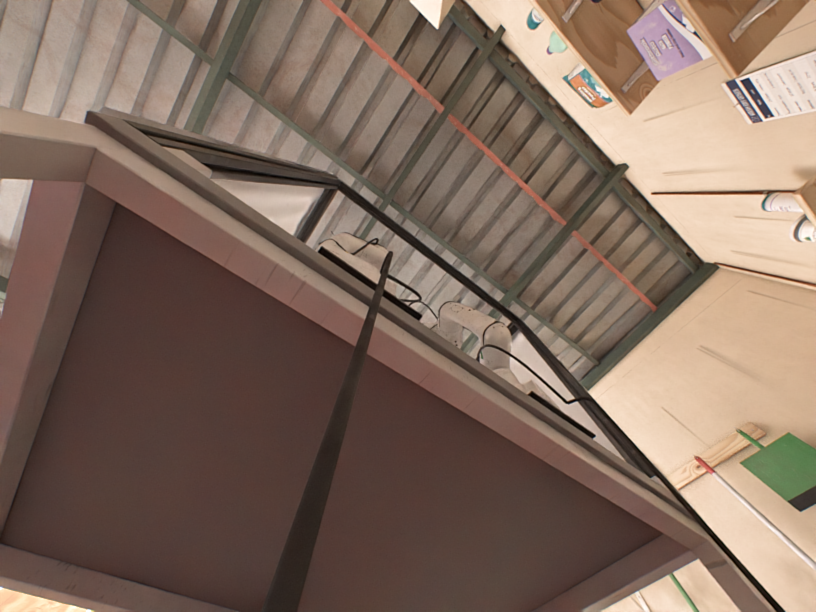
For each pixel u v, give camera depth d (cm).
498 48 156.6
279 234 32.2
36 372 34.0
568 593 62.3
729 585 45.9
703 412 160.5
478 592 62.1
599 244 198.7
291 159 168.2
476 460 46.1
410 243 123.8
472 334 207.4
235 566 55.5
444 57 157.7
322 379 39.0
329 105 161.2
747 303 172.5
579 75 113.1
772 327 156.7
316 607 62.4
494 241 193.0
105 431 41.4
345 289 34.1
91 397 39.0
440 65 157.6
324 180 92.4
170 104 155.3
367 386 39.7
